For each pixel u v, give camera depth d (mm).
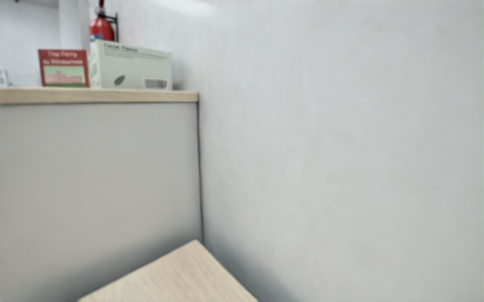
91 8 847
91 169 227
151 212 295
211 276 251
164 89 326
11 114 167
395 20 116
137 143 265
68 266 220
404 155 123
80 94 204
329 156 165
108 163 241
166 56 319
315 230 184
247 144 245
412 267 124
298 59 175
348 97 147
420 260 121
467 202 100
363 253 151
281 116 199
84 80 540
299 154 189
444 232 110
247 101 235
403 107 121
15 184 176
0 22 2992
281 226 218
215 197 324
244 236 276
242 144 252
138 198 277
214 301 215
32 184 187
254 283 273
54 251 208
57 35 3638
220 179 304
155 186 294
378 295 144
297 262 206
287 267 219
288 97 190
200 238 378
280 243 223
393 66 122
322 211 176
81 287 233
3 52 3100
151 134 277
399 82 120
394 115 125
